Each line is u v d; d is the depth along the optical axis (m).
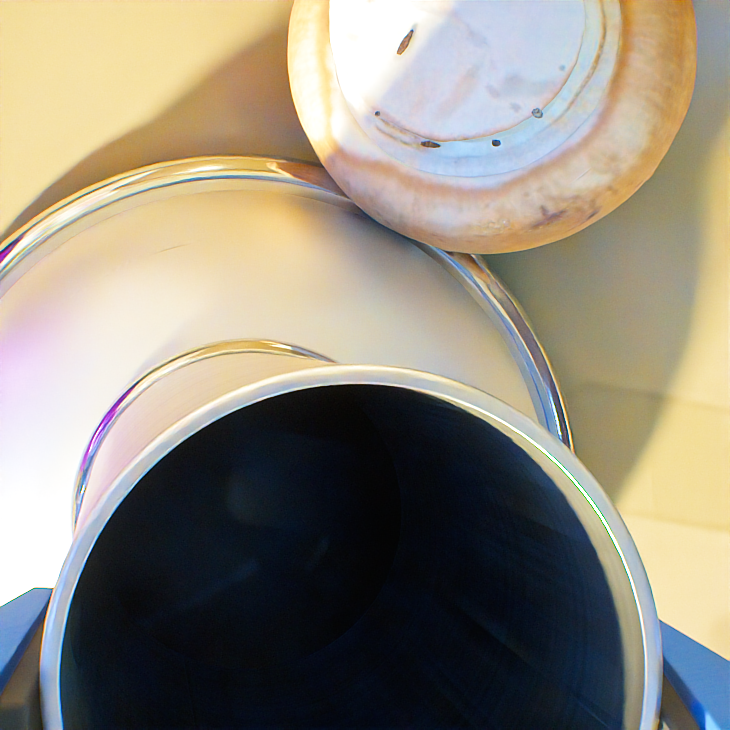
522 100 0.246
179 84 0.281
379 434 0.284
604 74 0.253
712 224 0.289
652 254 0.288
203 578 0.282
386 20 0.248
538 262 0.286
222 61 0.281
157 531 0.281
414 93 0.248
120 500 0.133
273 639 0.283
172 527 0.281
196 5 0.281
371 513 0.284
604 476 0.288
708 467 0.289
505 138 0.255
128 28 0.280
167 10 0.281
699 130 0.289
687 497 0.289
